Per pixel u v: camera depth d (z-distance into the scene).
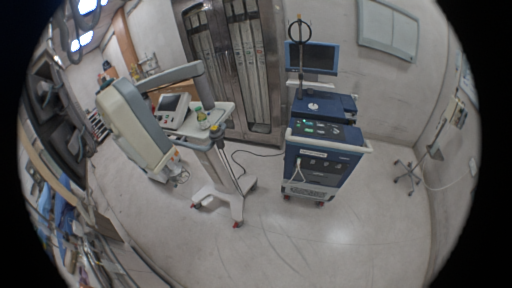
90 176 1.841
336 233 0.900
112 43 1.866
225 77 1.252
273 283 0.704
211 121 0.670
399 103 1.023
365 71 1.056
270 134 1.568
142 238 1.023
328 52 0.658
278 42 0.907
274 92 1.189
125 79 0.303
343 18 0.798
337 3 0.711
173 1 0.759
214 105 0.768
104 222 0.752
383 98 1.121
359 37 0.809
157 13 1.258
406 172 1.022
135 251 0.861
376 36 0.701
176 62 1.873
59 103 0.313
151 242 1.001
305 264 0.776
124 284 0.290
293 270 0.760
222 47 1.038
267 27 0.809
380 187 1.053
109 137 2.975
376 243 0.676
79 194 0.887
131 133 0.326
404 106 0.997
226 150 1.856
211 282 0.741
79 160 0.358
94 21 0.281
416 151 1.092
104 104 0.245
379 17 0.544
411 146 1.207
